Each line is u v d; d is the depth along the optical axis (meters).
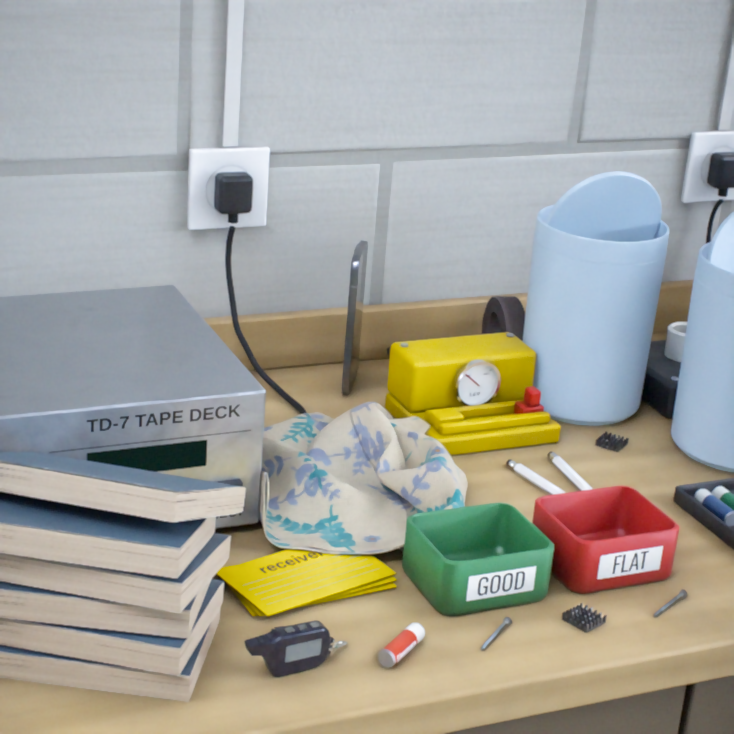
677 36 1.711
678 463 1.505
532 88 1.663
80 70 1.460
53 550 1.045
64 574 1.058
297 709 1.082
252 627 1.175
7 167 1.468
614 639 1.199
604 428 1.569
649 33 1.695
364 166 1.619
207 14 1.487
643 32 1.691
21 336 1.329
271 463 1.404
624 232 1.559
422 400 1.513
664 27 1.699
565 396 1.556
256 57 1.524
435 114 1.628
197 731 1.050
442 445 1.389
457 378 1.514
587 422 1.564
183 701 1.081
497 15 1.612
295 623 1.185
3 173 1.469
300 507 1.345
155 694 1.082
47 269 1.523
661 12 1.691
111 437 1.222
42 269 1.521
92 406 1.208
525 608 1.232
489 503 1.287
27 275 1.517
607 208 1.532
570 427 1.564
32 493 1.077
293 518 1.333
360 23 1.554
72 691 1.082
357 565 1.260
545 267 1.530
